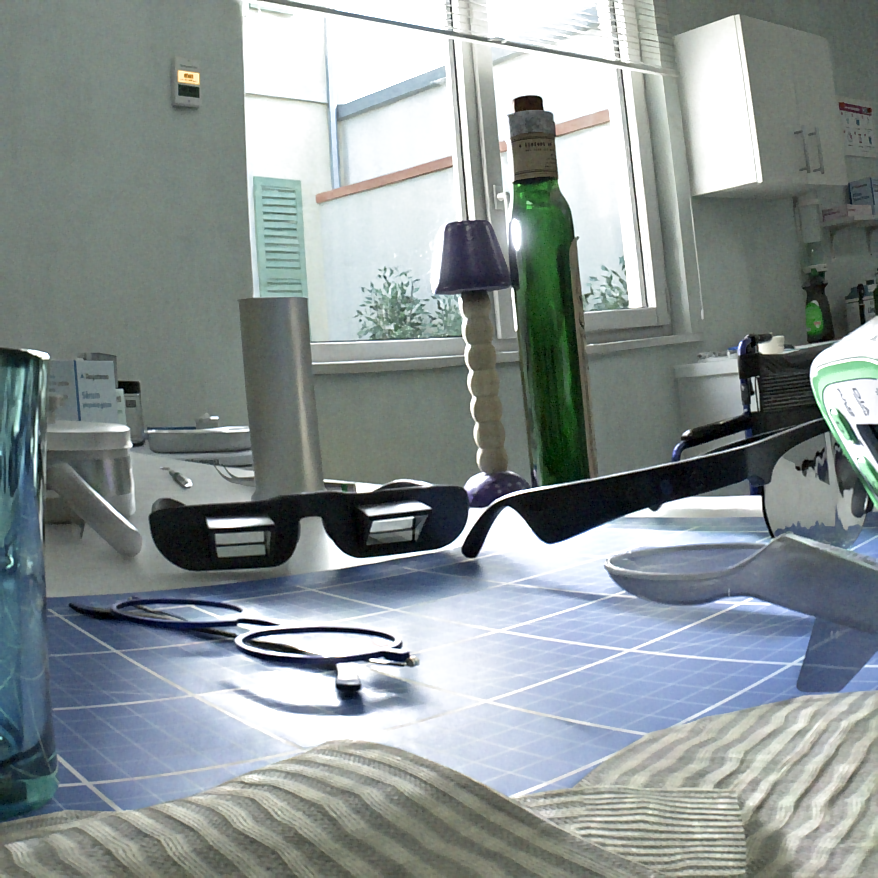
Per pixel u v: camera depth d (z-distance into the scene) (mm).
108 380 940
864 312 3933
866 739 143
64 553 398
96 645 243
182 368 2202
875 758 133
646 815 116
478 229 617
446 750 175
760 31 3678
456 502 427
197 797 102
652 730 179
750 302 3714
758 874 100
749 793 130
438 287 608
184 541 382
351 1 2798
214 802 99
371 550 407
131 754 160
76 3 2272
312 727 189
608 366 3132
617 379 3143
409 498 420
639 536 413
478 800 107
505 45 3149
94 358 1689
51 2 2226
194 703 200
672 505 505
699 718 182
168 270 2254
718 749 152
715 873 97
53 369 904
